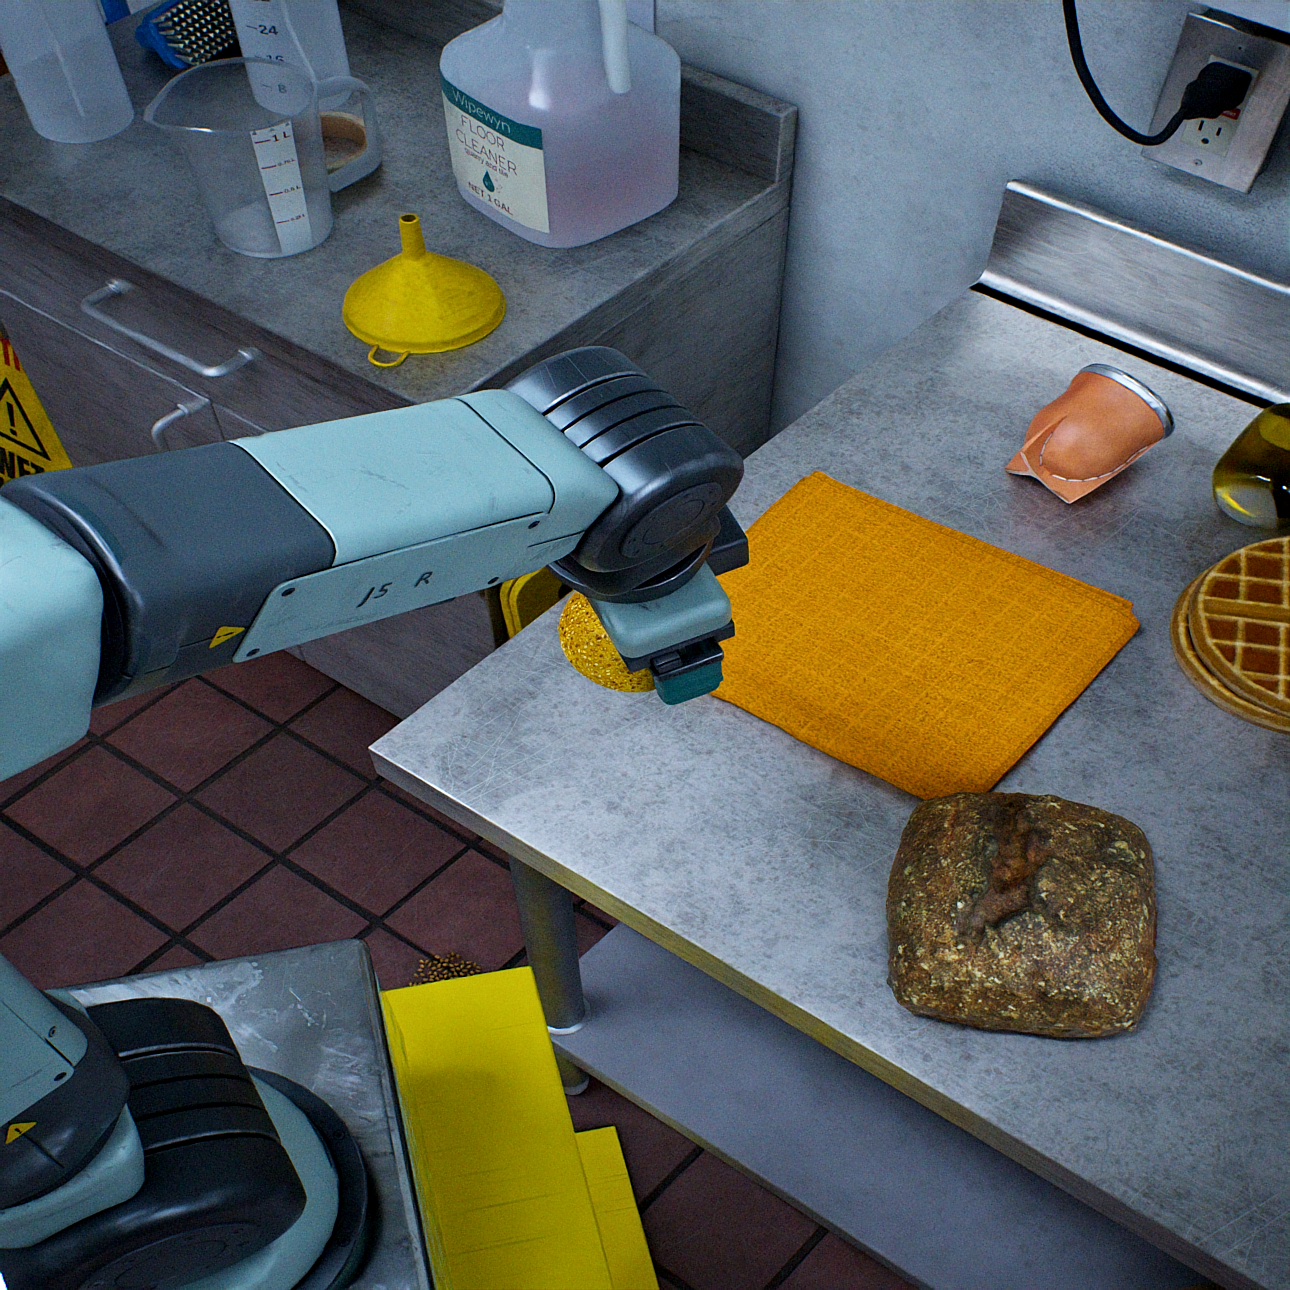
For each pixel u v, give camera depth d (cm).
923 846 96.5
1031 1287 144.8
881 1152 152.2
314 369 134.2
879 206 143.2
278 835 202.1
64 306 160.2
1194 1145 91.8
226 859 200.0
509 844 106.2
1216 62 110.4
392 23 159.6
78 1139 58.8
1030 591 114.6
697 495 59.6
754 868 102.7
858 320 156.1
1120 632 113.1
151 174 146.1
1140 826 104.6
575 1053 158.2
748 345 160.9
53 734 45.0
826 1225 150.2
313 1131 81.3
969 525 120.4
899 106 133.5
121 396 169.2
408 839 201.8
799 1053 158.2
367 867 199.3
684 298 145.5
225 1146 67.6
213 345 146.9
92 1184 61.0
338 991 90.7
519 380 59.0
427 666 176.2
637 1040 159.0
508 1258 104.3
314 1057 88.3
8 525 43.0
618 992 162.1
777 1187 150.4
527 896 130.4
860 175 141.8
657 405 59.1
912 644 112.2
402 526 50.2
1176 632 112.2
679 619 69.9
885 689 109.6
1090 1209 149.0
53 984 189.8
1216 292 124.9
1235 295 124.1
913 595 114.7
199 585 45.3
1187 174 122.3
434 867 199.3
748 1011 160.9
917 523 118.7
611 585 65.2
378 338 131.3
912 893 94.8
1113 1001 91.6
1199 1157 91.4
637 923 103.0
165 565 44.8
